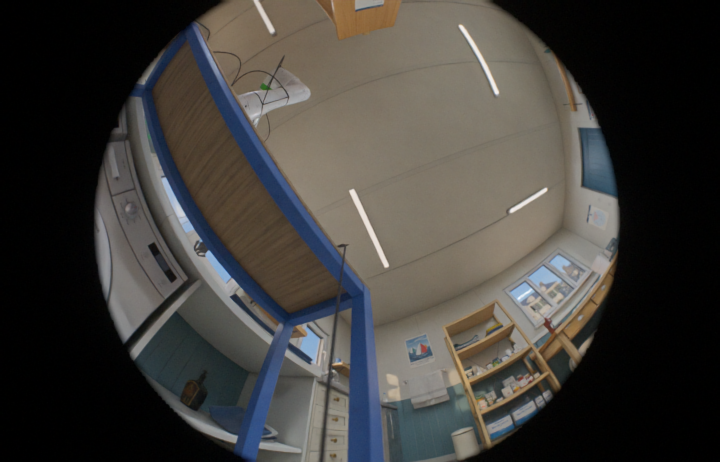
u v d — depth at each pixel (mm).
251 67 1240
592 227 1155
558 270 1533
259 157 290
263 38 1070
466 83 1327
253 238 398
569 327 543
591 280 867
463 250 2169
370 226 1961
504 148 1604
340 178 1816
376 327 2735
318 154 1714
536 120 1359
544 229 2059
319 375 665
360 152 1711
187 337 517
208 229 372
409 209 1946
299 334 1326
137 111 171
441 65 1266
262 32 1021
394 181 1815
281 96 556
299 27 1048
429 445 658
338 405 679
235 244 406
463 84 1338
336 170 1783
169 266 318
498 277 2326
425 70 1315
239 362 683
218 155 314
